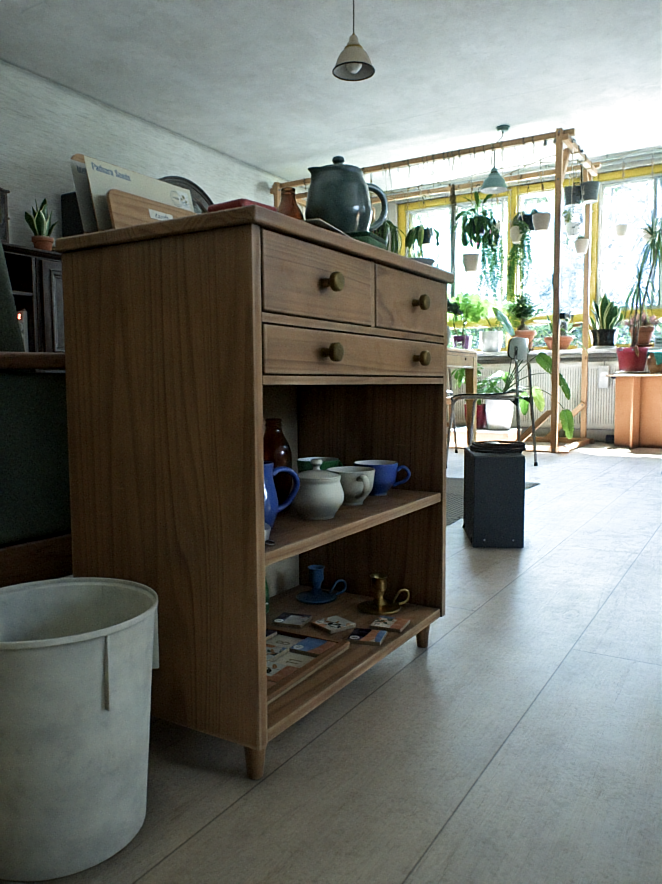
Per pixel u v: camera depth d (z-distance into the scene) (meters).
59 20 3.784
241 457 0.882
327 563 1.547
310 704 1.008
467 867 0.770
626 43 4.085
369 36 3.982
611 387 6.180
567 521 2.690
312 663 1.106
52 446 1.122
